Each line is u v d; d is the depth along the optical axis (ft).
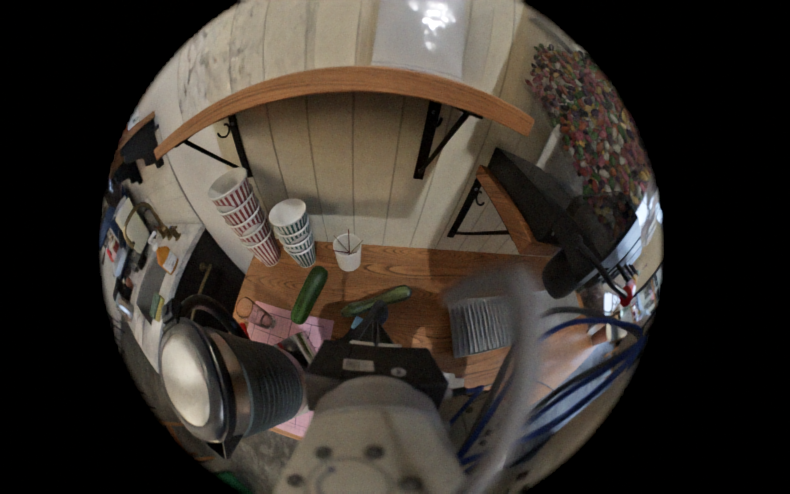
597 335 0.845
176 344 0.193
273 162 0.961
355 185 1.154
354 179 1.115
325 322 1.200
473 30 0.275
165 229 1.124
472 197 1.170
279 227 0.990
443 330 1.241
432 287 1.465
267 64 0.425
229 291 2.128
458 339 1.151
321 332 1.151
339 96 0.674
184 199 1.116
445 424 0.214
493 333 1.211
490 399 0.221
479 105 0.297
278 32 0.265
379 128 0.835
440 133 0.835
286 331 1.110
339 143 0.905
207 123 0.261
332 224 1.463
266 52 0.355
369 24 0.332
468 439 0.166
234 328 0.649
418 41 0.303
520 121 0.297
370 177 1.103
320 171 1.055
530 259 1.771
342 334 1.171
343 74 0.260
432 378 0.328
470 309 1.304
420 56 0.349
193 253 1.361
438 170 1.038
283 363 0.607
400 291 1.288
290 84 0.259
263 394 0.337
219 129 0.654
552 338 1.124
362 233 1.553
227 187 0.857
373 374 0.340
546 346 1.080
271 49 0.350
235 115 0.618
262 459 1.086
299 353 0.964
